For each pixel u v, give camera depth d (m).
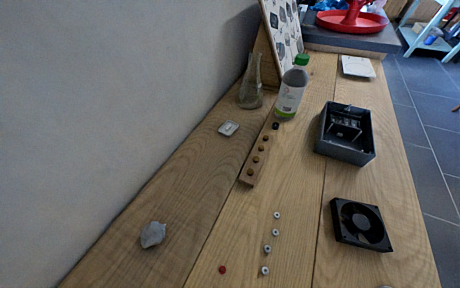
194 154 0.443
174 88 0.381
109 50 0.233
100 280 0.274
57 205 0.239
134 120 0.311
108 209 0.325
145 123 0.337
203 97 0.513
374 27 0.821
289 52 0.656
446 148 1.481
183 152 0.448
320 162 0.420
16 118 0.175
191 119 0.492
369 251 0.295
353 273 0.275
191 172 0.407
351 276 0.273
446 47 2.574
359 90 0.632
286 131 0.494
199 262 0.288
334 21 0.987
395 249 0.296
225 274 0.277
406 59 2.680
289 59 0.655
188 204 0.355
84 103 0.227
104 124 0.262
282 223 0.327
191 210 0.346
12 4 0.150
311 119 0.527
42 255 0.244
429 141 1.537
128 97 0.284
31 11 0.161
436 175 1.307
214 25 0.439
